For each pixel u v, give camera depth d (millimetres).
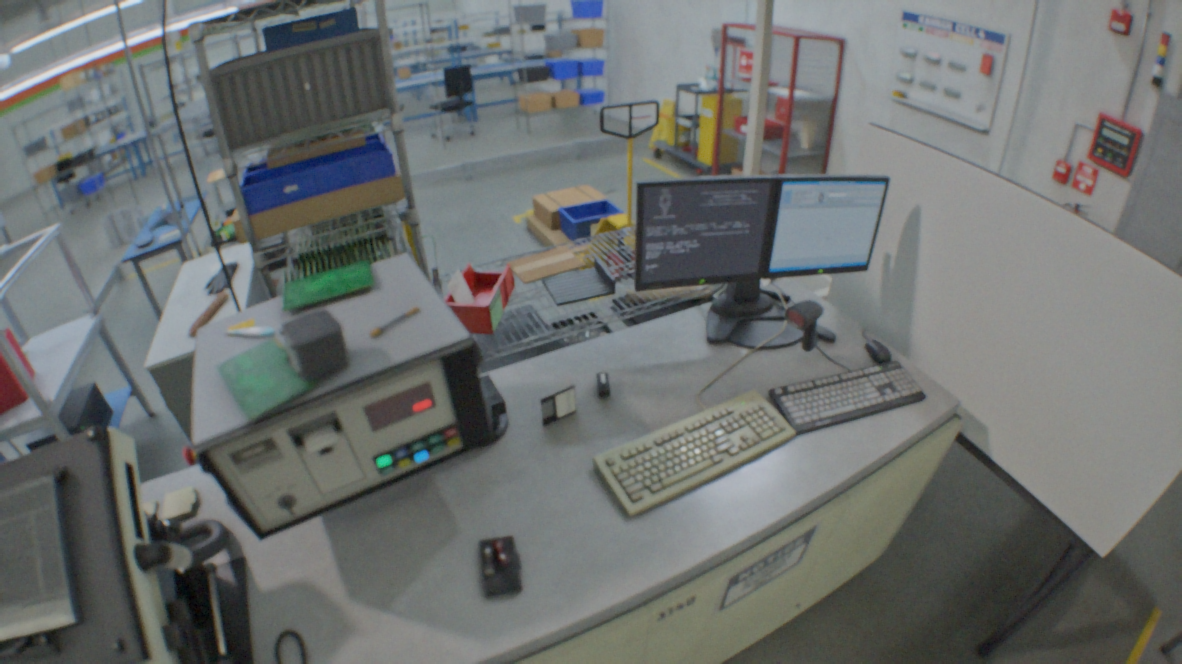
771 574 1189
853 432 1249
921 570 1867
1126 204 2056
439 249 4158
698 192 1296
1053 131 2436
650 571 983
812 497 1102
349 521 1069
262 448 784
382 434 919
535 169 5619
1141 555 1682
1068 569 1165
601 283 1790
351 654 830
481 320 1568
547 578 975
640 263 1392
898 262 1538
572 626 907
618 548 1027
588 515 1092
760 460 1195
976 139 2973
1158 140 1747
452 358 913
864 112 3768
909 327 1571
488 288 1794
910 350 1591
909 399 1314
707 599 1074
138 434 2513
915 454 1251
